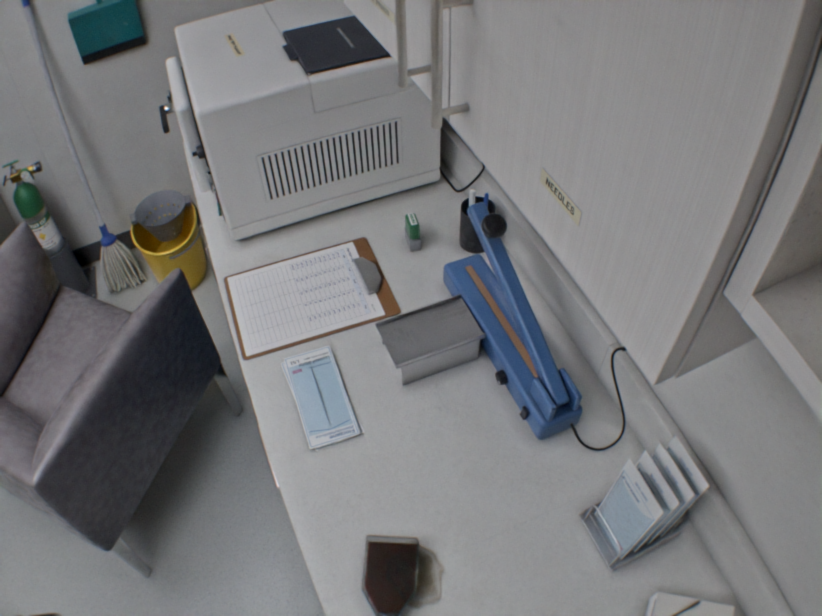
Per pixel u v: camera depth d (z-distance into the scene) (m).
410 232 1.319
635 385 1.019
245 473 2.000
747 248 0.324
